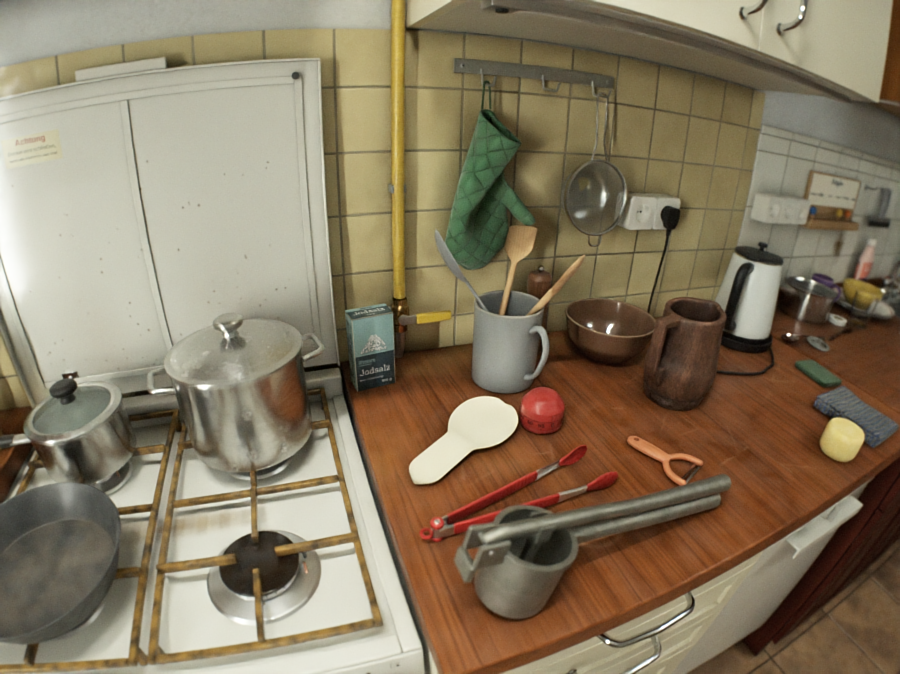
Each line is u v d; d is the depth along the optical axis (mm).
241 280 738
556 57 753
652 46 655
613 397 809
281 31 603
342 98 682
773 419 744
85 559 453
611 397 809
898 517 974
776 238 1169
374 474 634
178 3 536
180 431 761
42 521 484
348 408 913
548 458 667
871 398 798
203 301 731
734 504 571
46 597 396
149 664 376
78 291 645
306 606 491
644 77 821
